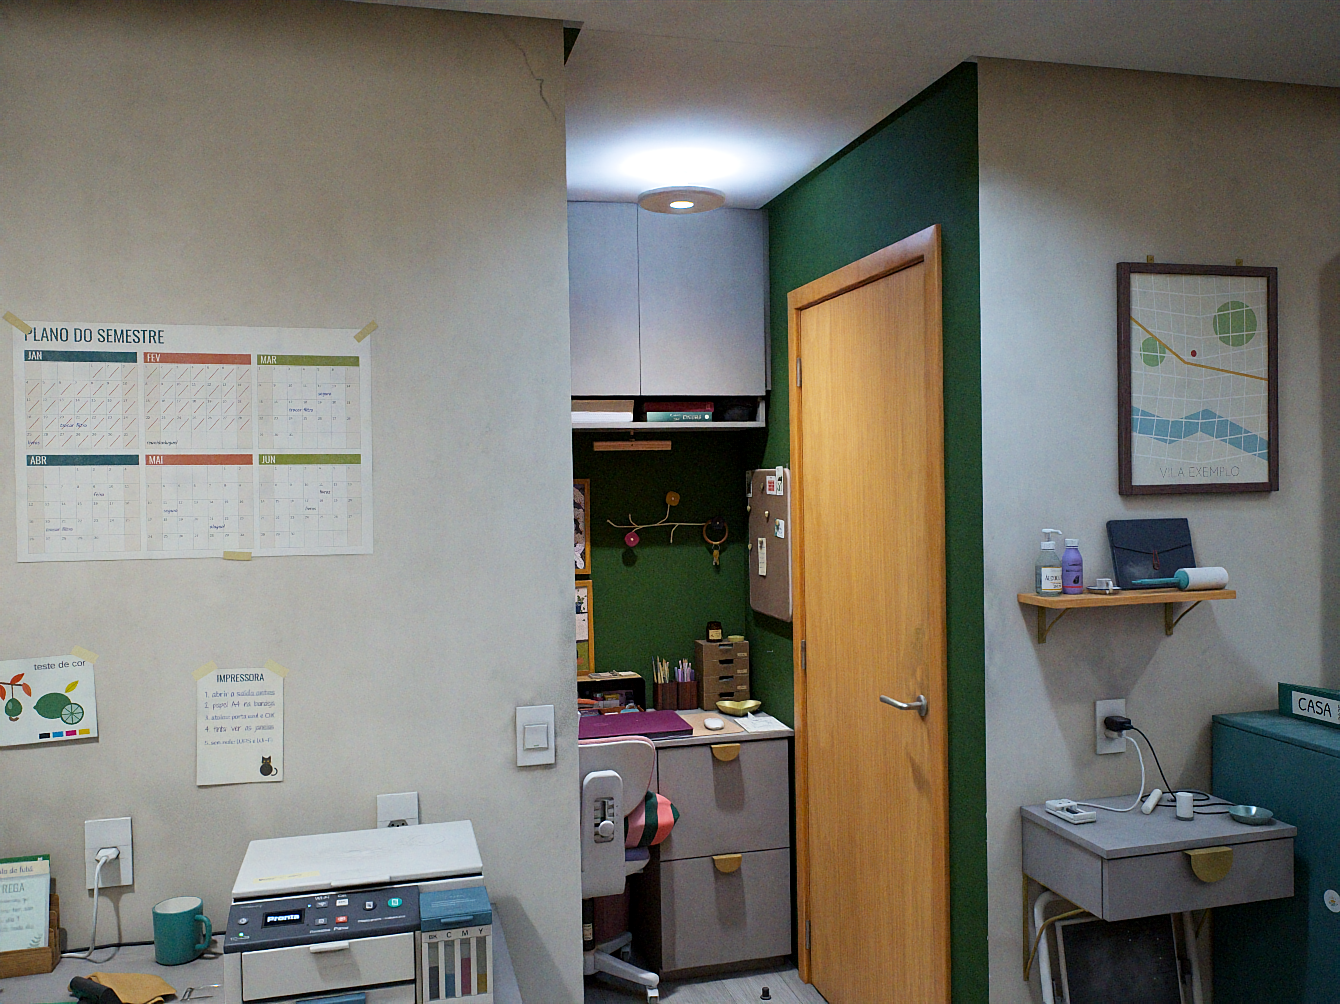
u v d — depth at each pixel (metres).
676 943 3.449
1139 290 2.473
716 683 3.852
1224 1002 2.519
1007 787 2.423
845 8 2.085
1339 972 2.211
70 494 1.940
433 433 2.098
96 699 1.958
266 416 2.020
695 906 3.462
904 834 2.803
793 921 3.587
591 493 3.842
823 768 3.314
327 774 2.059
